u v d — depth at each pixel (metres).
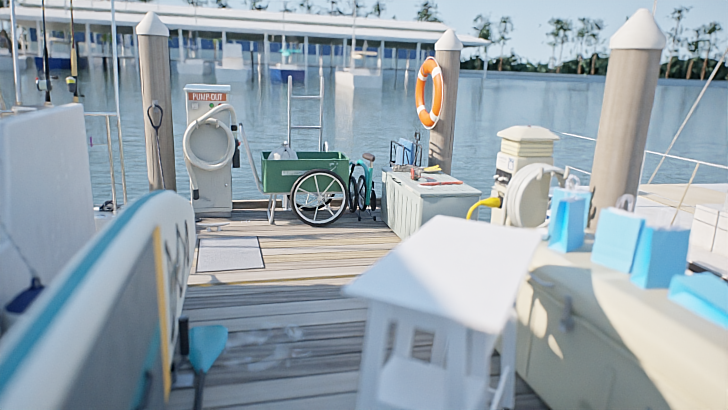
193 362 2.184
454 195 3.531
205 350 2.280
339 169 4.188
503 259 1.522
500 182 2.773
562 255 1.993
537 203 2.723
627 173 2.441
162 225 1.792
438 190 3.571
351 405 1.973
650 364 1.457
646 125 2.399
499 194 2.795
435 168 4.222
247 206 4.678
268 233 4.003
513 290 1.301
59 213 2.291
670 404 1.392
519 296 2.138
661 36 2.282
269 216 4.383
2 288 1.729
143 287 1.370
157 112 4.083
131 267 1.287
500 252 1.582
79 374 0.833
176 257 2.078
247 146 3.986
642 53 2.301
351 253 3.632
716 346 1.341
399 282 1.323
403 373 1.448
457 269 1.428
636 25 2.314
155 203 1.784
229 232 3.989
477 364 1.430
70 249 2.427
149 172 4.237
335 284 3.089
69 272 1.073
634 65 2.323
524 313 2.103
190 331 2.449
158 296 1.606
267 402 1.981
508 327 1.919
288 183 4.115
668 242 1.673
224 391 2.025
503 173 2.739
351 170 4.342
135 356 1.244
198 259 3.388
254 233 3.989
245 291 2.943
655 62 2.318
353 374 2.174
